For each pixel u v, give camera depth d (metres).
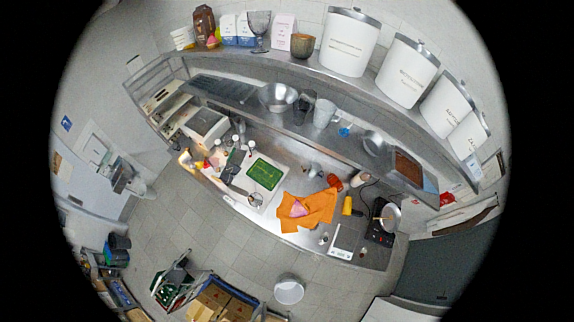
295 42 0.325
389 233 0.688
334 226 0.801
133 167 1.232
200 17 0.377
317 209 0.862
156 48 0.885
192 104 1.444
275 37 0.393
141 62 0.807
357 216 0.809
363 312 0.742
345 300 0.943
